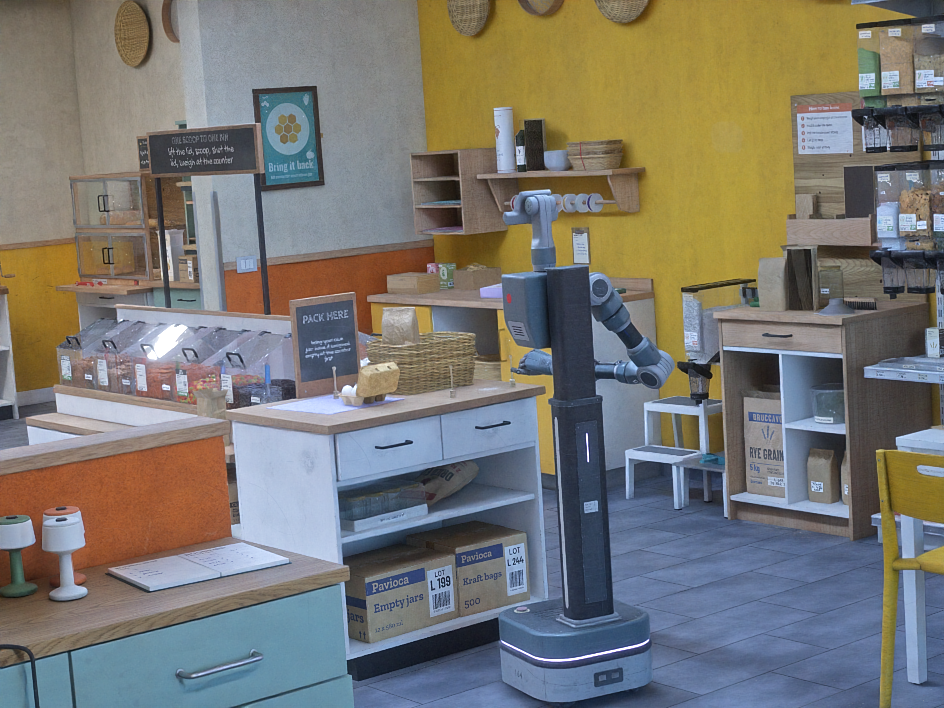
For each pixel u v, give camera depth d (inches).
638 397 345.34
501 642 222.78
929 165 271.04
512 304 216.36
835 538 291.18
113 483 148.47
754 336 299.17
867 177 301.38
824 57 307.89
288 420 230.62
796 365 297.74
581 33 352.78
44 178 508.73
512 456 250.90
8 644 124.43
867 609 249.29
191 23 359.70
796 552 283.77
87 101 509.78
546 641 213.31
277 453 235.04
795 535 295.03
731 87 324.87
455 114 385.53
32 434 288.74
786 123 316.16
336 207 380.38
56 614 132.81
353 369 253.71
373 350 248.41
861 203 303.03
